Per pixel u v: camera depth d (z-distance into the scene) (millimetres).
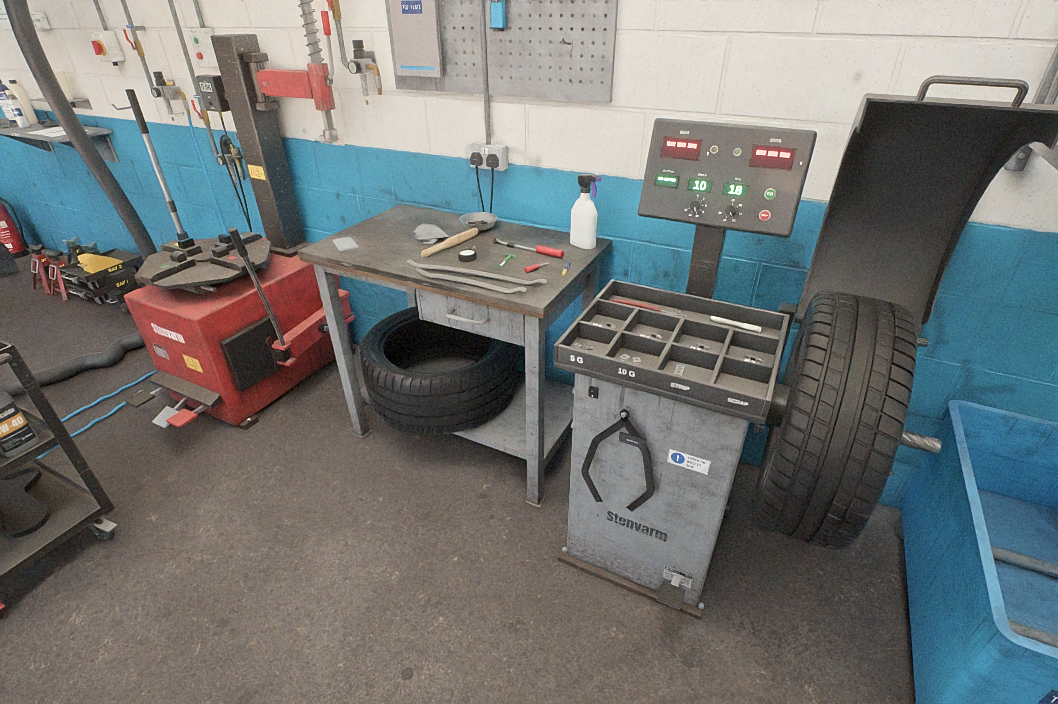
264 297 2193
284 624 1722
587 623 1718
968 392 1759
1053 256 1485
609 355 1387
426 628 1709
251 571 1885
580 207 1902
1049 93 1289
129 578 1862
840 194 1606
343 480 2243
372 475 2266
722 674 1582
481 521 2061
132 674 1591
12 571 1711
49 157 3683
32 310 3528
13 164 3973
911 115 1294
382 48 2116
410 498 2159
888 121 1347
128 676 1586
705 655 1629
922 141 1378
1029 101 1354
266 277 2497
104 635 1691
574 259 1887
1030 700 1151
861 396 1144
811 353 1204
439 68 1983
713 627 1702
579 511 1758
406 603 1781
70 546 1973
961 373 1744
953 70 1392
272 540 1994
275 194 2572
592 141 1921
